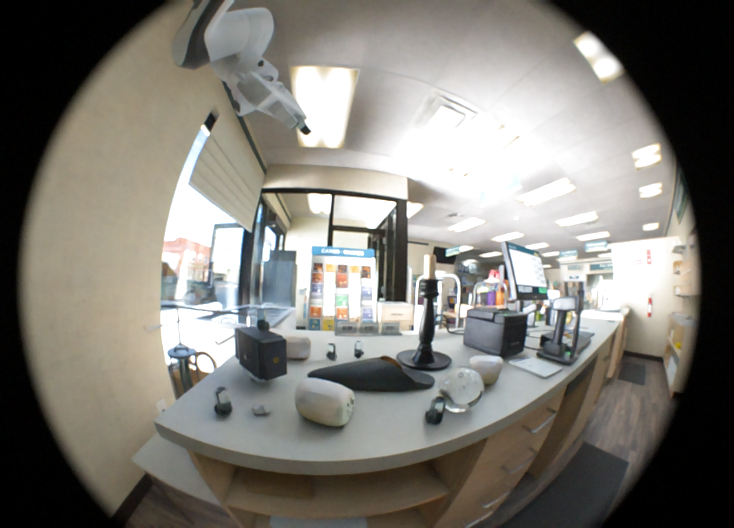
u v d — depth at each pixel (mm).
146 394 490
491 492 260
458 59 639
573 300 327
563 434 409
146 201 527
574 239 3374
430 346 497
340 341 700
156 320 689
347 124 1614
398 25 450
